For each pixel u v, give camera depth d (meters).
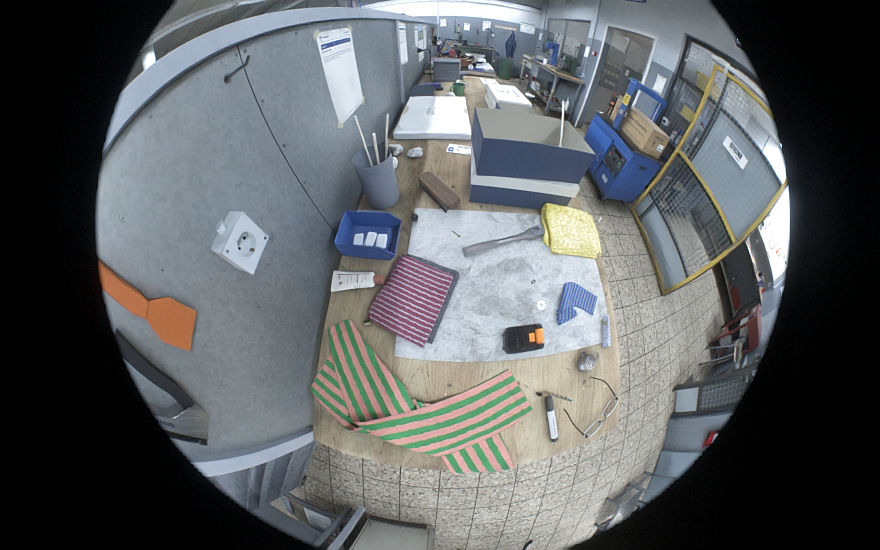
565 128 0.550
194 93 0.072
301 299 0.377
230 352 0.146
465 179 0.683
